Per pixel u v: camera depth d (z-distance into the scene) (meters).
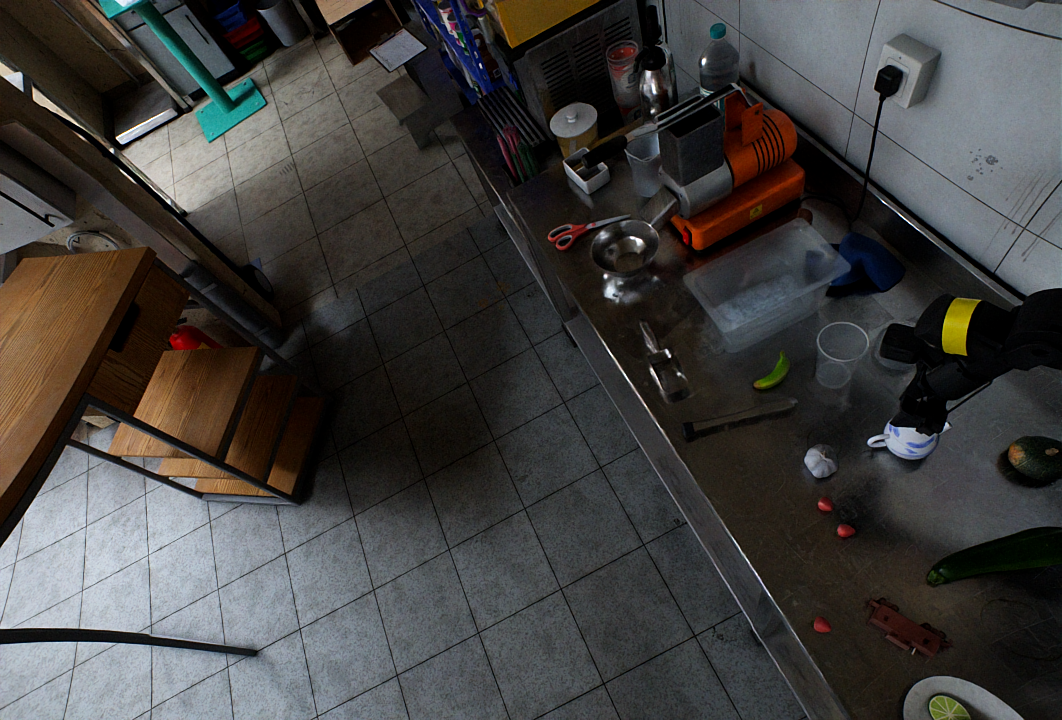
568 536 1.975
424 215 2.948
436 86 3.005
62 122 2.113
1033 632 0.897
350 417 2.473
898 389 1.113
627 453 2.055
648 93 1.456
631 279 1.410
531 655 1.830
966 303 0.699
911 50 0.984
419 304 2.671
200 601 2.252
